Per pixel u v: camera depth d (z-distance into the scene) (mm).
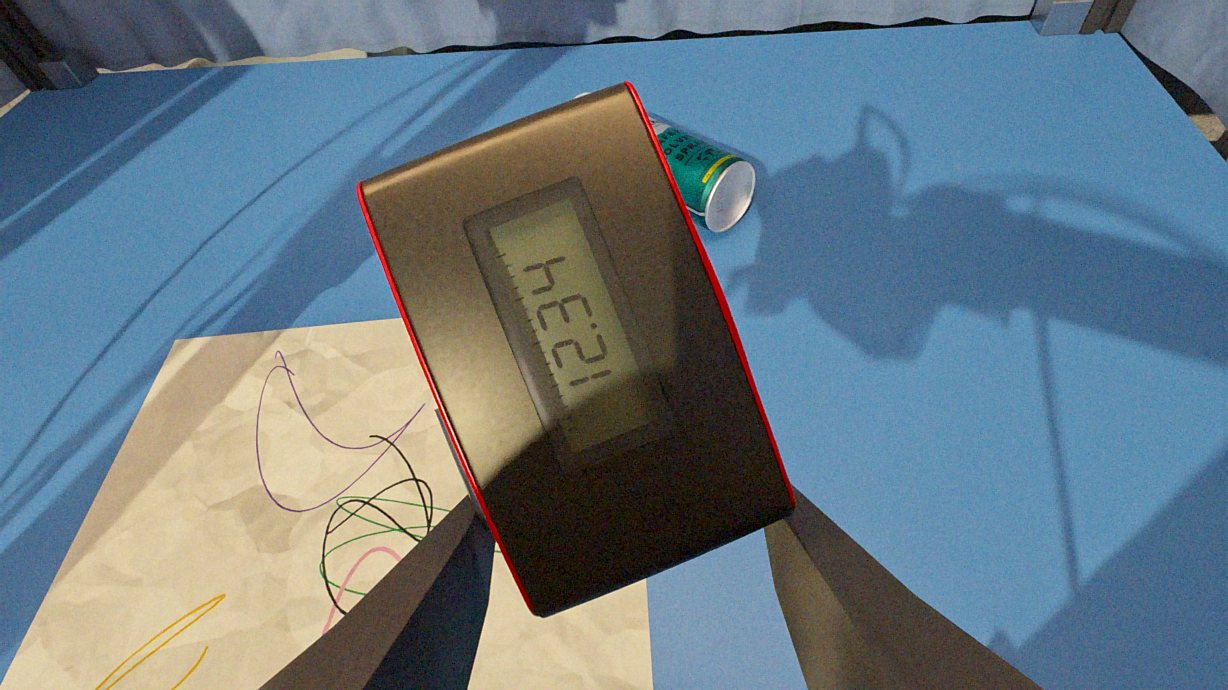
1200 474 369
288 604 371
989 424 401
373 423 445
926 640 73
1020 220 510
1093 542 351
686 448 84
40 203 657
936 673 69
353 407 456
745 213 546
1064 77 627
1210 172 524
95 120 757
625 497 84
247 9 766
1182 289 453
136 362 504
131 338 521
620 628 346
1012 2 699
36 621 379
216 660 355
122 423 467
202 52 822
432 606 90
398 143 664
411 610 85
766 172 578
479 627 107
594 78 708
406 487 412
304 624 363
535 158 83
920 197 538
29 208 654
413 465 421
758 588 352
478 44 781
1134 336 432
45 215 643
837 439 405
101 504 425
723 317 84
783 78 673
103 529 413
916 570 351
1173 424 390
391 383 466
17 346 528
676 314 83
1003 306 458
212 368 492
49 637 372
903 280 482
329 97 738
